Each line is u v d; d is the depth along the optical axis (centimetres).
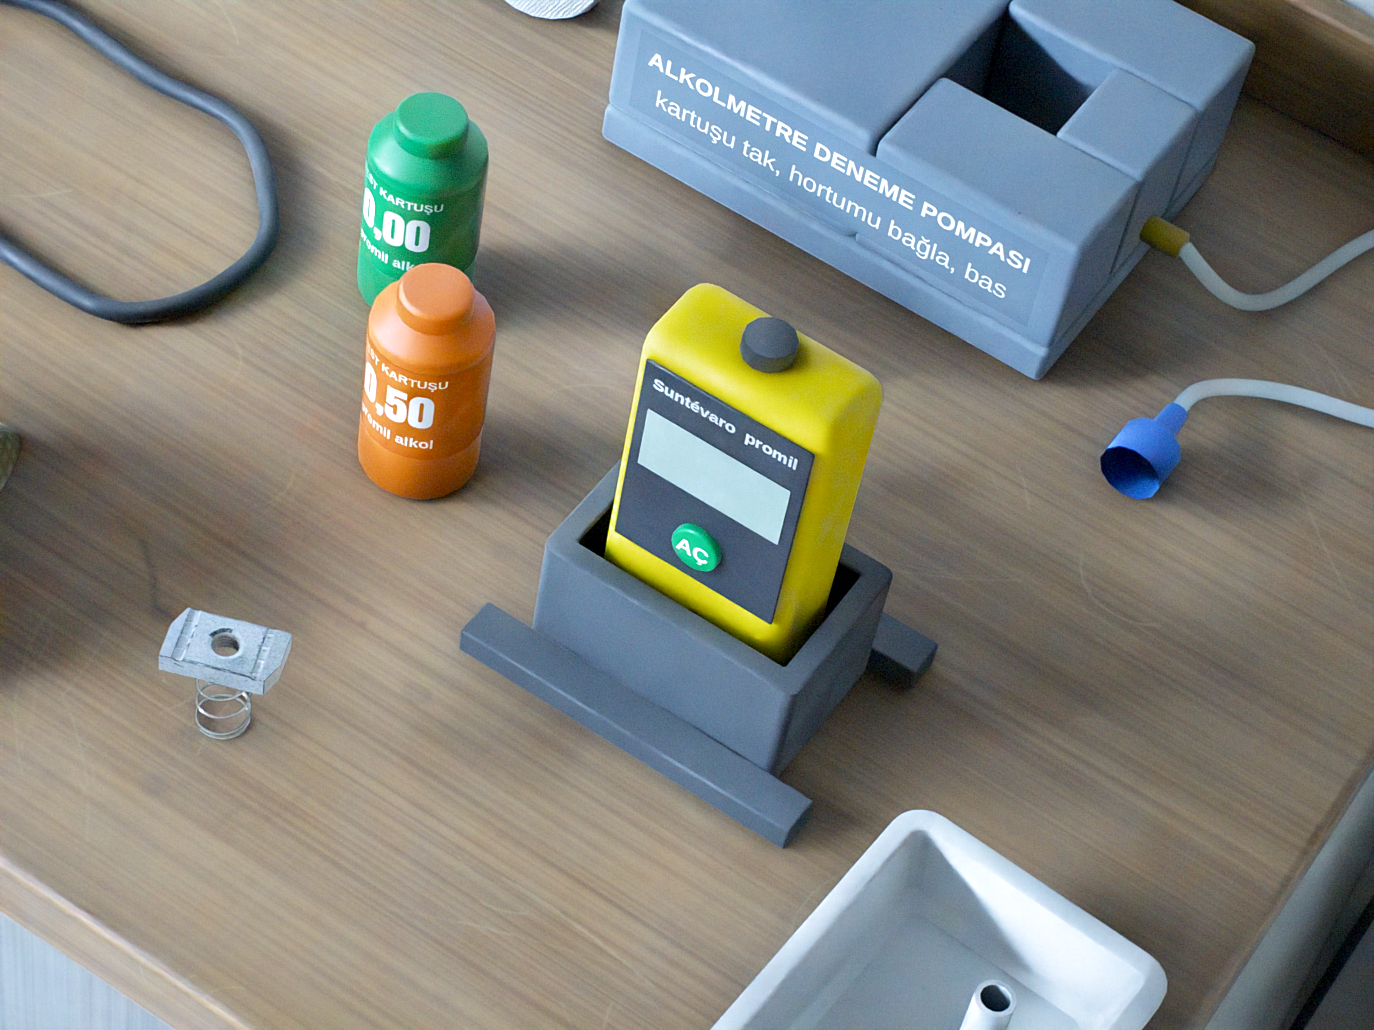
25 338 108.7
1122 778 103.3
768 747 99.7
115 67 117.1
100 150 114.5
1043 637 106.4
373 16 120.4
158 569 103.5
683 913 98.1
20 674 100.4
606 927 97.5
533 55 120.2
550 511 107.0
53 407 107.1
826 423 91.9
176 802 98.2
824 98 110.6
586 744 101.5
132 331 109.5
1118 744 104.1
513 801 99.8
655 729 100.9
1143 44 114.4
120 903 95.8
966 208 109.3
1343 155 122.5
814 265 115.5
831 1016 96.1
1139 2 115.7
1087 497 110.4
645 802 100.4
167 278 111.2
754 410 92.5
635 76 114.3
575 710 101.5
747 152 113.5
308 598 103.6
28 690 100.1
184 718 100.2
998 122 111.0
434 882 97.7
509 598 104.6
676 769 100.4
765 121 112.1
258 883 96.9
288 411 108.2
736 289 114.3
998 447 111.3
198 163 114.7
